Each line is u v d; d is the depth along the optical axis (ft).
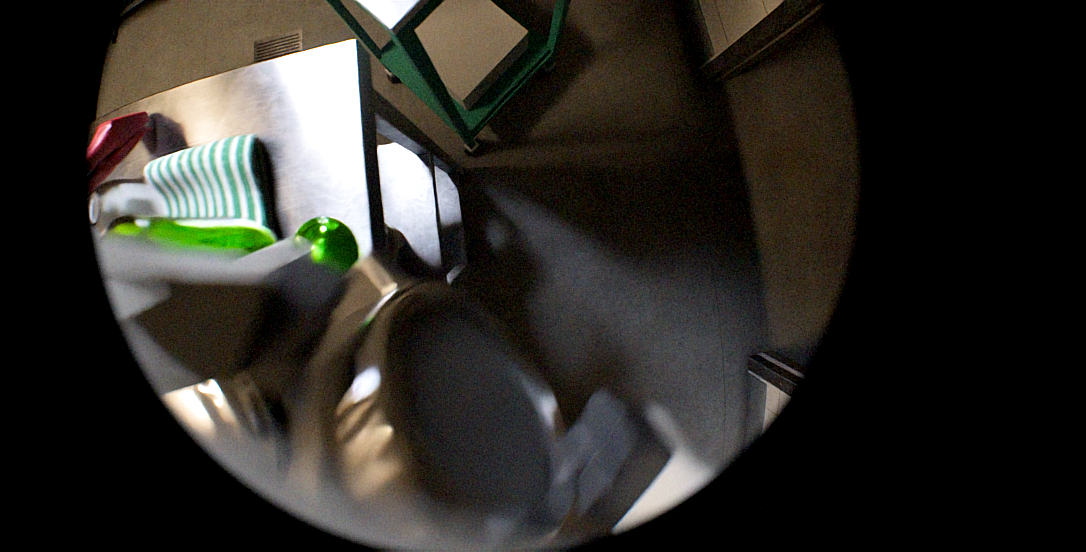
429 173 2.307
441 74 3.149
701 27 3.644
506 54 3.101
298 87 1.185
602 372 3.627
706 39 3.595
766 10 2.605
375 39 4.435
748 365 3.408
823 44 3.731
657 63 3.972
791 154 3.650
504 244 3.925
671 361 3.550
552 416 0.219
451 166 3.114
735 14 3.042
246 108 1.203
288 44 4.591
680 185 3.775
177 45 4.882
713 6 3.366
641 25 4.050
